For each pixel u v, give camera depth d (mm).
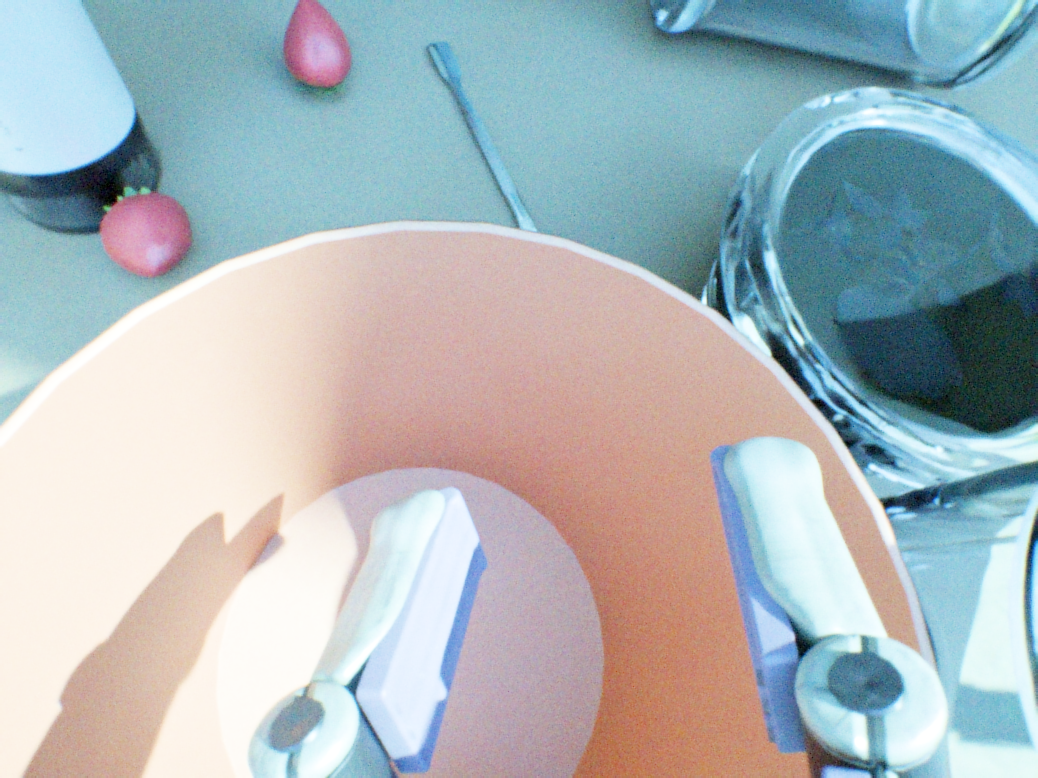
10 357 195
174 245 194
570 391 149
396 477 200
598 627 196
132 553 126
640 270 113
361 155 239
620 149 261
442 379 155
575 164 254
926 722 57
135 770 129
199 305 102
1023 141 306
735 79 285
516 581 196
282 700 78
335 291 117
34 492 96
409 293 124
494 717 183
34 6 148
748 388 118
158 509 128
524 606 195
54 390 91
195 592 157
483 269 120
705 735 144
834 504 113
